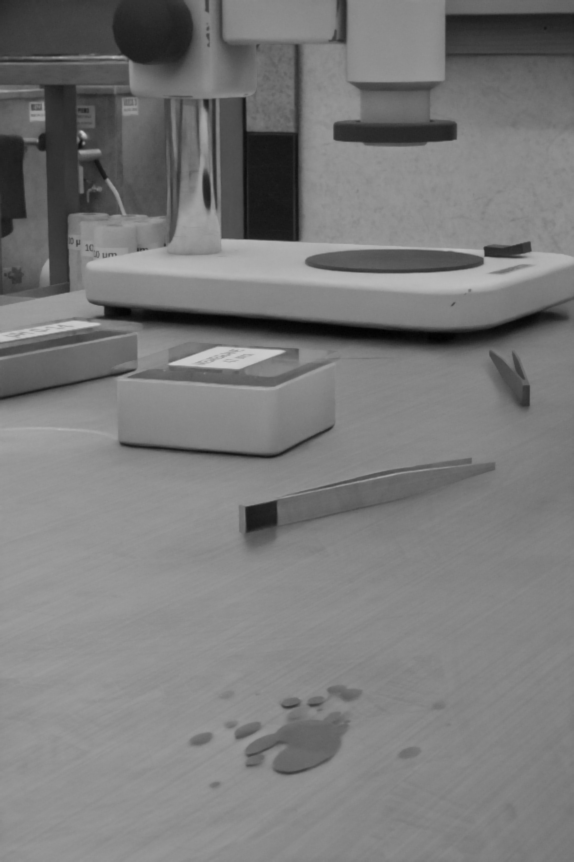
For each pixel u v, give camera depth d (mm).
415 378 870
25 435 747
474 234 2370
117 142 6633
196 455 709
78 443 731
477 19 2305
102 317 1073
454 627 497
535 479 666
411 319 966
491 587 534
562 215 2311
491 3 2201
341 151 2437
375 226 2433
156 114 6837
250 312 1017
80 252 2773
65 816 376
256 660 471
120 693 448
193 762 404
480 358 925
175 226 1108
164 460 700
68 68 2617
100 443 731
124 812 378
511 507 626
